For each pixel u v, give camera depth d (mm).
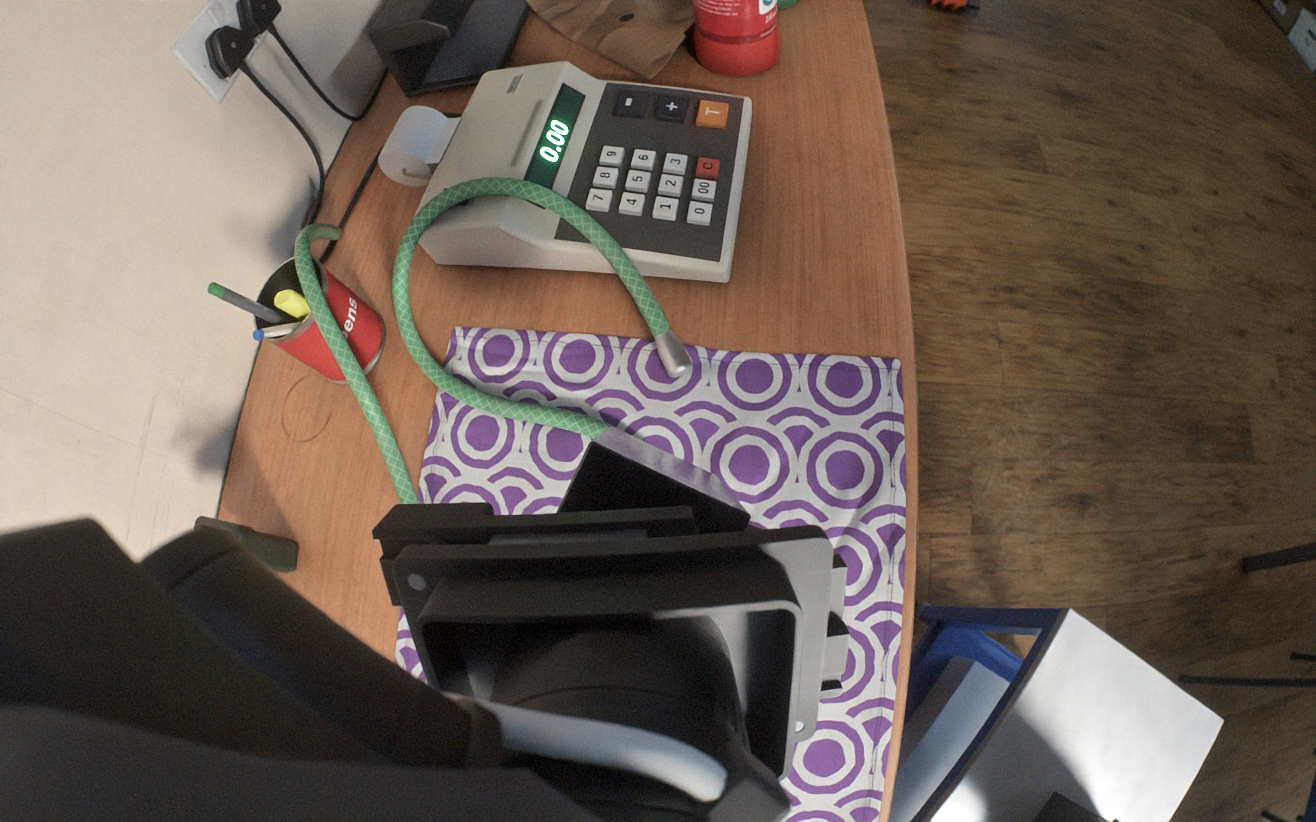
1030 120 1407
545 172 453
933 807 433
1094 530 1023
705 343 445
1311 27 1247
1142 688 418
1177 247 1205
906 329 427
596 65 577
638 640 108
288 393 489
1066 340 1176
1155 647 900
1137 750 393
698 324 451
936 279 1274
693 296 460
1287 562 736
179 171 391
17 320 242
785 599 113
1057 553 1025
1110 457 1068
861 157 487
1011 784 416
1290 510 903
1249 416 1015
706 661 112
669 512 149
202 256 440
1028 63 1492
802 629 114
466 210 436
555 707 89
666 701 93
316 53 540
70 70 239
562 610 113
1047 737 426
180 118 376
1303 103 1324
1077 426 1106
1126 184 1294
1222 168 1268
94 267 315
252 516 450
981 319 1225
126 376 361
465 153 463
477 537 145
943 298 1256
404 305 451
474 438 444
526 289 485
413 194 548
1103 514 1030
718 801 70
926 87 1488
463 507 157
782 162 496
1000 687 696
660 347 426
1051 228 1278
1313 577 819
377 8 627
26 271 245
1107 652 442
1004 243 1282
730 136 478
